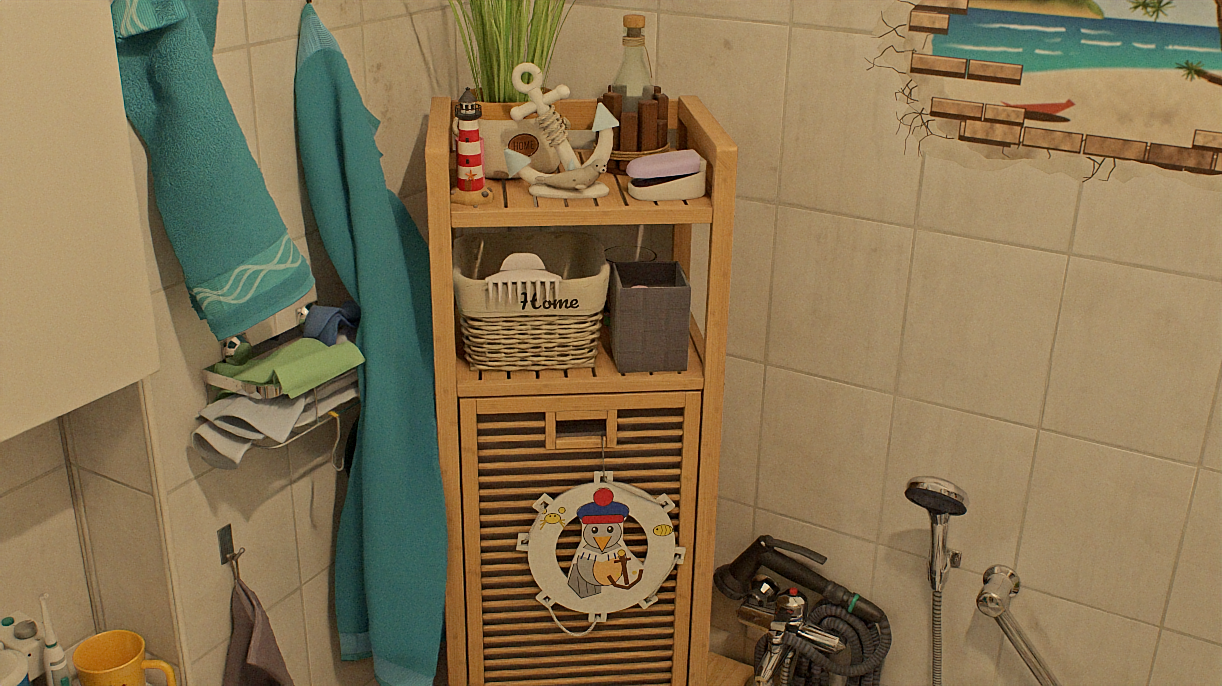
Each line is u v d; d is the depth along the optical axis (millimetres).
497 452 1608
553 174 1551
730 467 1956
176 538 1505
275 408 1466
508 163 1530
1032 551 1743
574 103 1722
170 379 1442
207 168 1300
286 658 1742
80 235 1213
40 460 1501
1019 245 1607
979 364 1689
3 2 1091
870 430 1808
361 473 1628
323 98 1506
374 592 1652
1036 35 1507
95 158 1210
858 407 1805
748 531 1981
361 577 1712
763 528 1963
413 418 1611
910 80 1603
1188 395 1563
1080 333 1605
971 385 1705
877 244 1704
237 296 1350
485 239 1711
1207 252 1494
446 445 1590
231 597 1614
